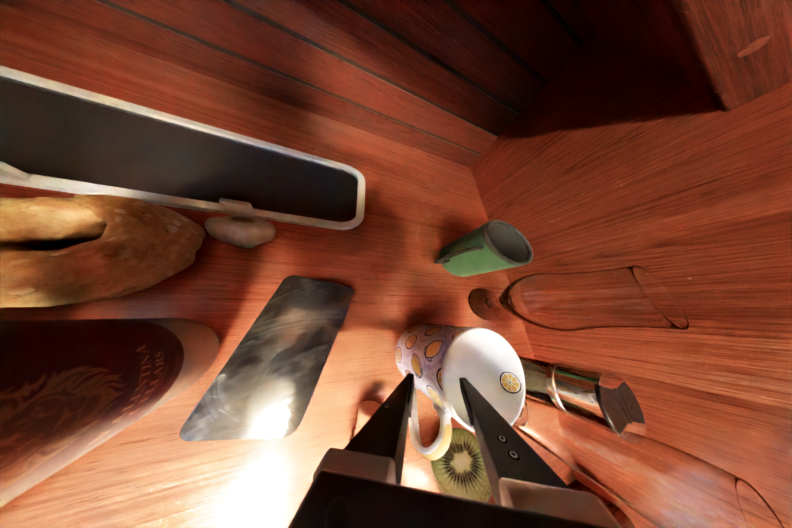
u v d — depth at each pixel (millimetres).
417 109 330
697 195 162
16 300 87
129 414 71
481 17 236
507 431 82
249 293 156
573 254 237
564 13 242
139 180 159
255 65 253
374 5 217
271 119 264
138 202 130
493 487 70
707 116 166
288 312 154
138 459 100
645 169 194
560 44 271
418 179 348
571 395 130
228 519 103
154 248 121
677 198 172
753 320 132
